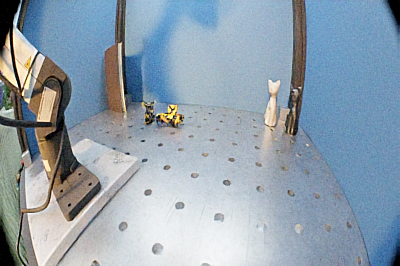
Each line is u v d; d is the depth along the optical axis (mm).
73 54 311
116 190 160
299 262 85
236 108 501
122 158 201
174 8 430
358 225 80
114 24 474
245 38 406
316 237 100
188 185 185
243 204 157
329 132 212
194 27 441
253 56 419
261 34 383
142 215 139
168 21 456
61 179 115
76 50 320
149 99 605
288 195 162
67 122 345
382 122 56
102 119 428
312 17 235
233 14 386
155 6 443
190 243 117
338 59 159
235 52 434
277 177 195
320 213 125
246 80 456
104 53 471
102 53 460
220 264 100
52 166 103
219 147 273
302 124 370
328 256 76
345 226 92
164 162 228
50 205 87
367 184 81
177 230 128
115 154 209
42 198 87
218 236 124
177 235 124
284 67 395
